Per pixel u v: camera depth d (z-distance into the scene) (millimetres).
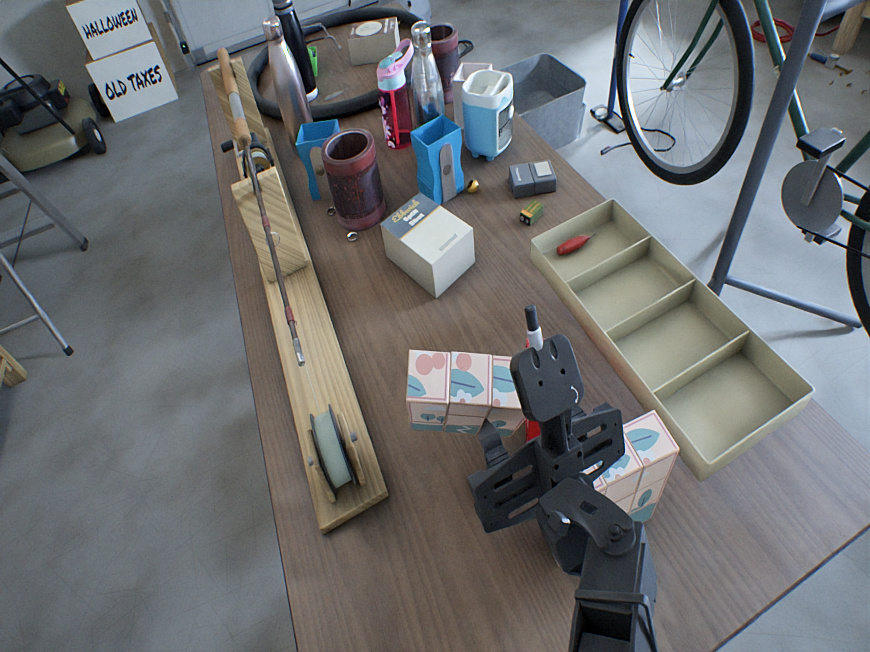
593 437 429
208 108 1436
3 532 1564
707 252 1903
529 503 630
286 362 799
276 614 1317
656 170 2002
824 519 576
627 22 1901
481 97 1003
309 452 695
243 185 796
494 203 1003
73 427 1780
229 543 1449
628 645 279
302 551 630
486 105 1005
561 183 1015
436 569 597
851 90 2430
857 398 1475
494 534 613
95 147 2926
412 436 709
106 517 1549
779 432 644
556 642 536
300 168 1175
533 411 361
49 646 1342
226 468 1600
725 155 1675
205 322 2018
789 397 589
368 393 763
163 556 1451
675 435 559
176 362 1906
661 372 632
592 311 706
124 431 1740
